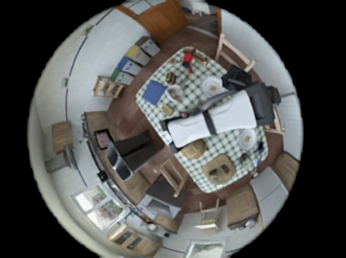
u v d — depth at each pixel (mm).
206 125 132
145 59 1229
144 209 1309
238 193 946
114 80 1246
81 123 1683
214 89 447
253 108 76
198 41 774
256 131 350
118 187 1294
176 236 964
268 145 629
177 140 185
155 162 1796
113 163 1154
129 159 964
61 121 880
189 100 552
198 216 1439
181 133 173
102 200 1154
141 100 727
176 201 1011
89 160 1498
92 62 688
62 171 630
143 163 1090
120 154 900
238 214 476
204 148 522
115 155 1278
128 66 1157
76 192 717
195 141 517
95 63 766
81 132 1630
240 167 453
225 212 980
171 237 970
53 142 536
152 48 1015
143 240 671
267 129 327
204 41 722
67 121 1083
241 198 742
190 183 1528
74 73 518
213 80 429
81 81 822
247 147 398
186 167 673
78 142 1425
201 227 768
